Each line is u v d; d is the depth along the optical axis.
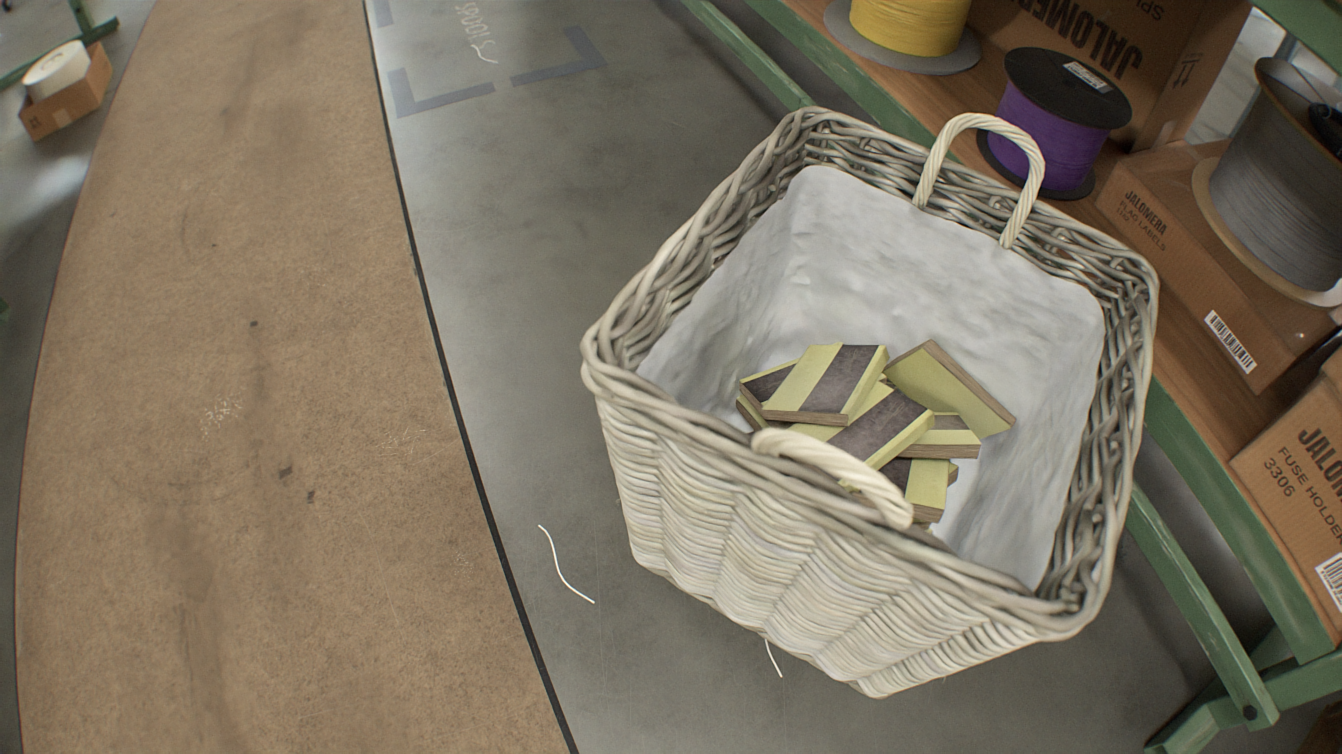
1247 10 0.778
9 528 0.816
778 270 0.852
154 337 1.051
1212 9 0.739
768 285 0.841
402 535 0.875
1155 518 0.735
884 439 0.748
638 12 1.728
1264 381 0.674
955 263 0.774
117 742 0.661
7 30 2.113
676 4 1.763
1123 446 0.492
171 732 0.684
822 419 0.765
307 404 0.986
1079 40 0.962
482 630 0.809
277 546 0.852
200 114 1.463
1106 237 0.636
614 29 1.666
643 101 1.467
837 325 0.922
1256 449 0.594
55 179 1.347
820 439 0.762
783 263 0.856
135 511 0.859
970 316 0.804
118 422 0.946
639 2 1.765
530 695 0.766
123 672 0.718
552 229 1.221
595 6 1.746
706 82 1.522
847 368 0.833
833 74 1.113
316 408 0.983
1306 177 0.599
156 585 0.798
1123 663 0.791
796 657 0.809
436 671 0.774
